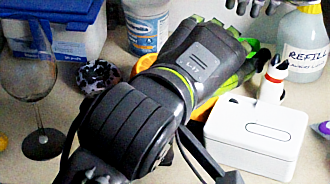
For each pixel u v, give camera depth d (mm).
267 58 596
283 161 747
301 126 778
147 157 410
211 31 546
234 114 798
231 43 548
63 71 972
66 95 923
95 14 925
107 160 424
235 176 454
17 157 817
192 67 511
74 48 960
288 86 937
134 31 957
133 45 984
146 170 423
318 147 828
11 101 913
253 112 800
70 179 412
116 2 1066
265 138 760
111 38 1048
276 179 776
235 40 554
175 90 473
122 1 930
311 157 813
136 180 782
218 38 545
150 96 463
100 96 423
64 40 951
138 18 932
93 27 935
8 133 856
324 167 798
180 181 780
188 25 550
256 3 767
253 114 797
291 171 761
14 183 779
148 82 471
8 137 849
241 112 801
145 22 934
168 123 430
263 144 752
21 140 844
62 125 868
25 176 789
